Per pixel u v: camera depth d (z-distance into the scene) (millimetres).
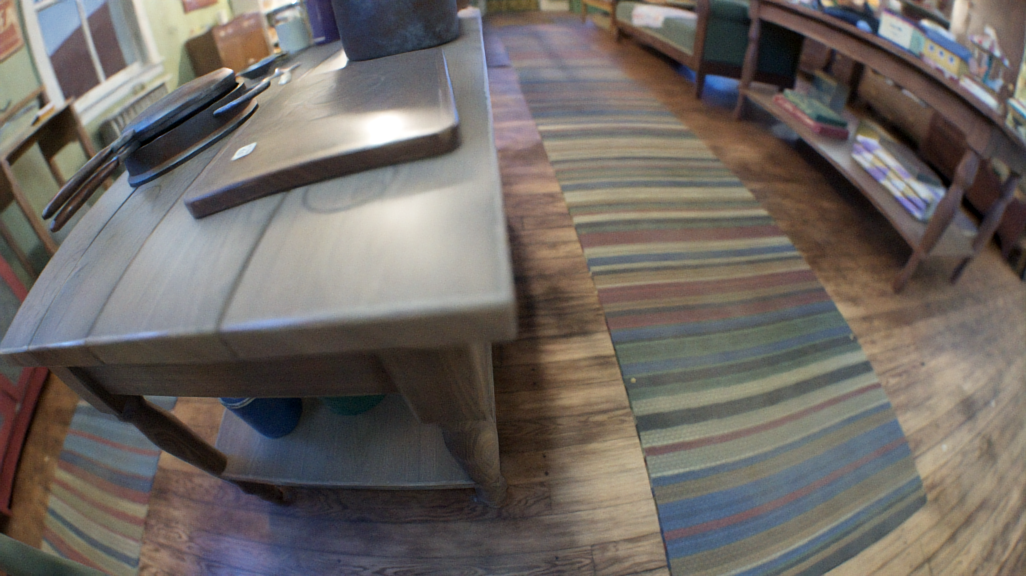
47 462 605
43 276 222
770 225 1134
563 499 655
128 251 213
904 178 874
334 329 157
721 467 655
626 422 746
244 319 155
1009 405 510
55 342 153
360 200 210
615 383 807
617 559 571
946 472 495
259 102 423
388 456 527
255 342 160
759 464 645
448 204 199
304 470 510
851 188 1337
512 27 3708
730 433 698
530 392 807
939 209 646
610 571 558
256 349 164
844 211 1208
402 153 228
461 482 500
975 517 370
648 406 760
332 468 514
